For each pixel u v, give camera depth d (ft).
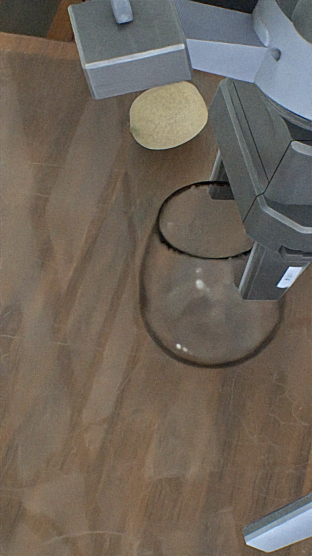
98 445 2.413
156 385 2.487
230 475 2.367
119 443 2.414
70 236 2.713
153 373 2.504
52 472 2.382
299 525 1.946
